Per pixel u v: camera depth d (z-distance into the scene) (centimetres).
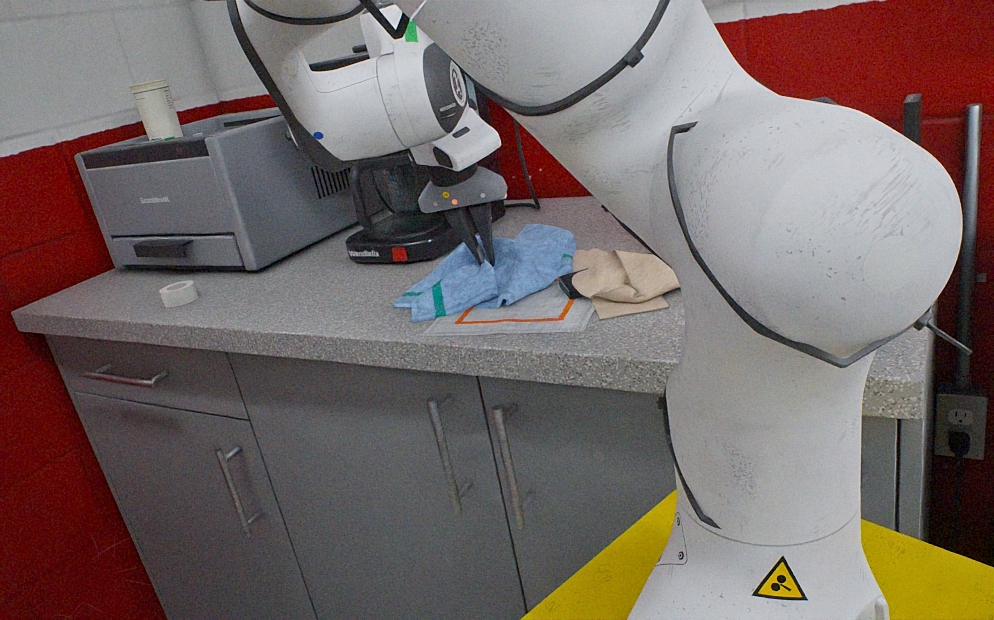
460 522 104.3
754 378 37.5
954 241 30.5
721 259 33.0
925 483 85.1
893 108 109.5
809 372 36.0
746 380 37.9
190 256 135.6
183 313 116.2
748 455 41.3
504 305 93.7
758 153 32.1
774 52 114.4
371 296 107.5
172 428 132.4
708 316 36.5
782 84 115.7
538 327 86.0
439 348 87.4
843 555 44.4
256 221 128.3
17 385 140.4
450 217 95.7
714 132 36.2
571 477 90.7
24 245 140.6
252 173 127.2
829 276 29.6
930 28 103.3
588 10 31.8
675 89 39.6
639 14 32.2
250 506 130.0
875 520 73.4
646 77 35.2
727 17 115.7
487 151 83.9
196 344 111.3
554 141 38.1
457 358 86.6
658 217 39.5
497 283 96.9
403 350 90.5
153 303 124.5
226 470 121.3
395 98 73.5
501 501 98.5
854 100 111.6
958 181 109.1
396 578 117.2
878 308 30.2
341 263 126.6
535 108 34.8
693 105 40.1
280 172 132.4
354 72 74.9
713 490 43.9
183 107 168.8
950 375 120.6
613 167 41.1
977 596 54.4
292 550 129.1
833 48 110.2
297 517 124.1
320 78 75.3
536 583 101.6
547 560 98.7
